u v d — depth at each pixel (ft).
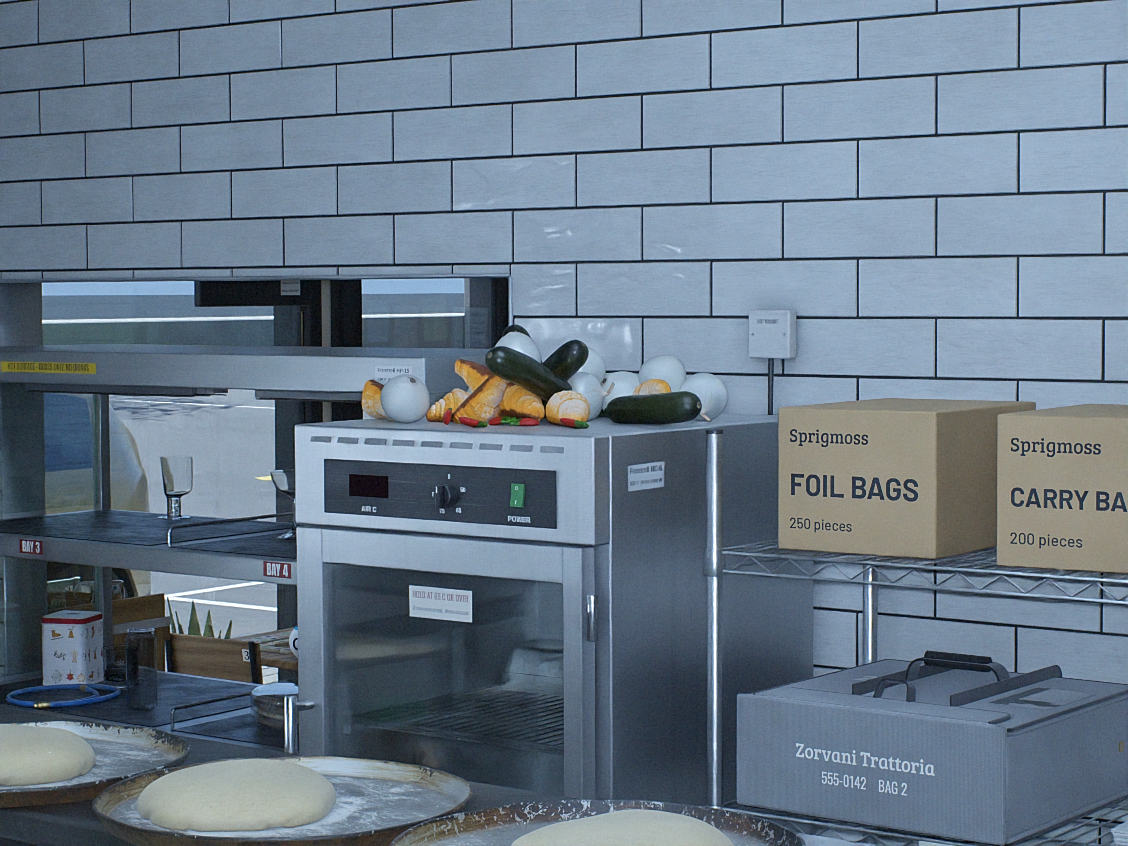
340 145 15.427
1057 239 12.386
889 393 13.040
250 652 21.733
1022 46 12.457
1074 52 12.280
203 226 16.227
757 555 11.508
